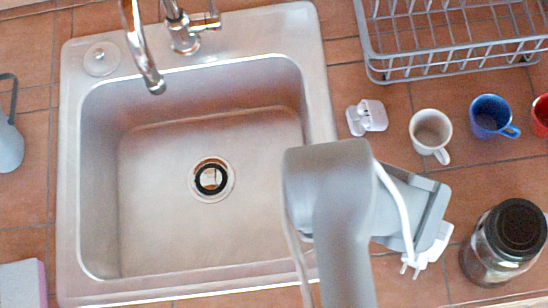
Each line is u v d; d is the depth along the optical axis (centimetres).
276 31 105.5
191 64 104.8
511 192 92.1
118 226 112.5
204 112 117.7
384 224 61.4
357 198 47.0
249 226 110.7
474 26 102.8
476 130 92.6
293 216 48.3
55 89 106.0
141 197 114.6
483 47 101.2
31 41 110.2
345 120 98.8
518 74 98.9
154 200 114.1
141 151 117.9
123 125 117.4
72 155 100.9
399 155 95.9
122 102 111.5
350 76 101.5
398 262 90.1
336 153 48.3
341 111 99.4
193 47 104.9
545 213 85.9
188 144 117.5
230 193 113.2
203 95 112.5
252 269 91.5
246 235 110.2
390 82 97.8
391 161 95.7
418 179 66.3
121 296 91.6
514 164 93.6
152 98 111.5
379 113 95.9
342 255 45.5
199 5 109.3
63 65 107.1
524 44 100.7
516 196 91.8
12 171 101.2
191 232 111.3
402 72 100.9
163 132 118.9
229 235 110.5
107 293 92.1
